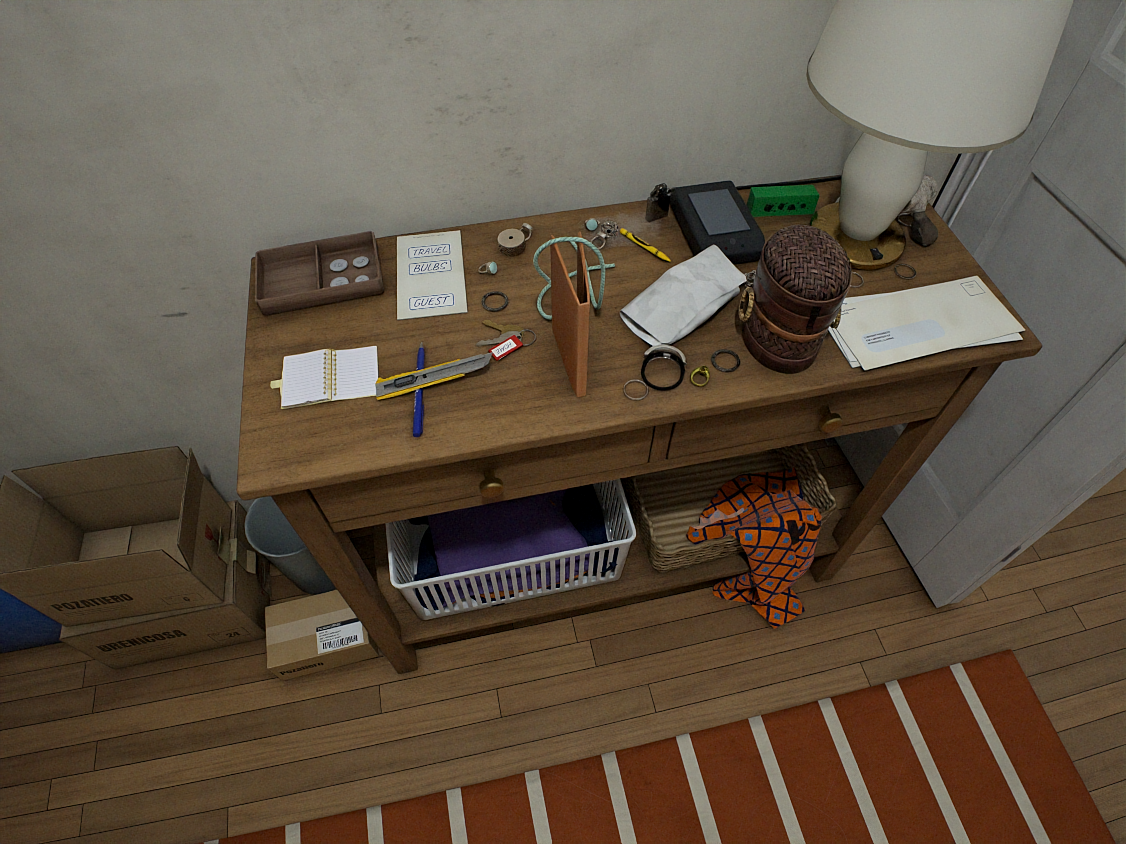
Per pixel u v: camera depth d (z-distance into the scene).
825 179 1.059
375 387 0.829
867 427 1.000
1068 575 1.539
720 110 0.969
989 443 1.237
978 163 1.099
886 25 0.678
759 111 0.983
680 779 1.302
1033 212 1.033
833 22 0.751
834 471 1.697
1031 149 0.997
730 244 0.933
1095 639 1.454
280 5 0.740
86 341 1.048
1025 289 1.082
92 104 0.775
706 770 1.311
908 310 0.898
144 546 1.354
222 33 0.749
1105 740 1.335
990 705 1.375
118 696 1.384
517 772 1.312
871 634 1.465
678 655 1.441
